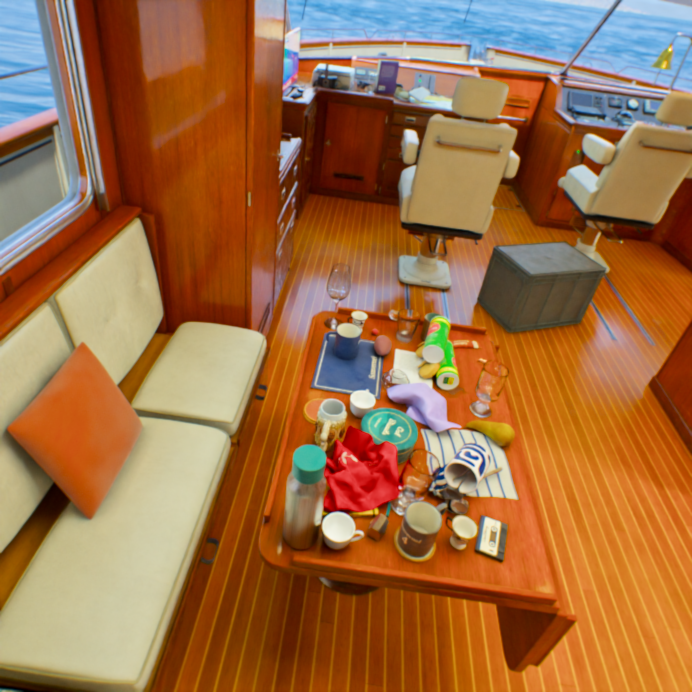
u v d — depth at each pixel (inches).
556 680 62.86
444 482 49.97
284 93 152.65
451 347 64.83
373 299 132.07
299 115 149.38
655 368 120.83
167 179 74.42
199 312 88.03
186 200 76.07
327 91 167.38
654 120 186.36
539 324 127.85
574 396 108.75
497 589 40.57
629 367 119.94
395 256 154.05
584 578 74.46
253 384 78.90
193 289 85.34
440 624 66.79
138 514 54.67
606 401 108.59
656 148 126.00
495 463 52.74
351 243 158.00
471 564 43.20
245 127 69.03
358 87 182.88
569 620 42.17
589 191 142.41
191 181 74.25
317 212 175.08
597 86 191.53
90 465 52.54
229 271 82.61
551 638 44.22
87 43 61.59
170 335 88.62
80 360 55.52
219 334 82.39
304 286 133.52
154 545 52.21
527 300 121.41
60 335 56.68
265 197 85.68
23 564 53.92
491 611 68.95
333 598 67.99
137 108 68.91
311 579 69.76
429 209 120.44
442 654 63.82
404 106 167.97
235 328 84.48
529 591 40.74
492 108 102.21
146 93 67.66
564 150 171.91
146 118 69.57
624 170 133.57
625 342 128.80
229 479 69.60
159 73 66.05
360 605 67.63
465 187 115.08
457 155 109.73
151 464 60.21
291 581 69.23
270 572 69.92
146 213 76.01
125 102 68.60
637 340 130.25
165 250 81.45
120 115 69.67
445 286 139.79
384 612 67.24
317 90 165.62
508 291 124.72
